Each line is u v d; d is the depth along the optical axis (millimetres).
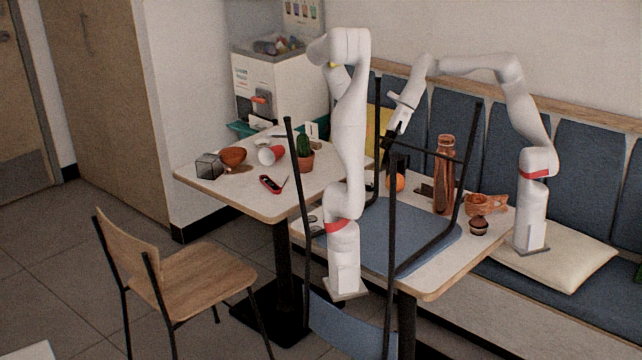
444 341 2752
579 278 2250
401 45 2976
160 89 3101
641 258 2476
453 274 1939
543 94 2576
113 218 3767
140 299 3082
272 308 2964
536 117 1988
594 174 2466
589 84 2429
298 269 3254
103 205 3908
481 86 2687
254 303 2500
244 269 2495
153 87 3104
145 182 3616
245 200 2385
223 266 2518
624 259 2448
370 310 2951
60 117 4053
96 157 3951
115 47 3285
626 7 2234
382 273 1937
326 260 3238
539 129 1963
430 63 2328
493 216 2225
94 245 3517
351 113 1621
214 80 3329
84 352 2768
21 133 3892
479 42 2689
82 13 3394
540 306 2354
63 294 3137
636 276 2314
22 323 2952
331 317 2108
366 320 2894
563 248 2344
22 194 4008
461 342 2743
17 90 3800
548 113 2523
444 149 2131
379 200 2327
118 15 3148
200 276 2464
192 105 3271
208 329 2874
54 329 2908
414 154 3045
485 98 2697
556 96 2540
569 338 2329
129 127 3504
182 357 2722
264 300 3018
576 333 2299
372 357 2050
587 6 2326
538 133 1961
